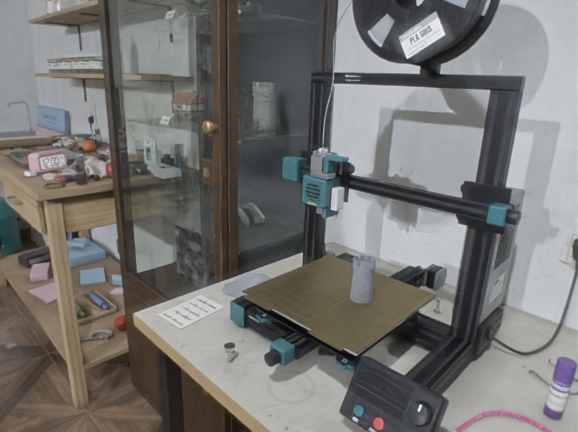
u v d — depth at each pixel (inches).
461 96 35.64
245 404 23.73
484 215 23.86
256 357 27.89
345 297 27.29
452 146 37.02
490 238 24.79
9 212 104.52
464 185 25.13
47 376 68.14
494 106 23.23
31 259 90.40
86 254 93.93
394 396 20.21
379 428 19.99
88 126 96.85
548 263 33.18
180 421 35.76
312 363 27.50
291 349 24.24
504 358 28.67
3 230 103.27
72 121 103.87
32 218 55.91
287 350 24.03
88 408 61.93
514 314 34.46
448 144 37.24
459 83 24.32
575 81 29.66
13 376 67.70
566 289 32.58
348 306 26.19
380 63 40.53
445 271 34.96
